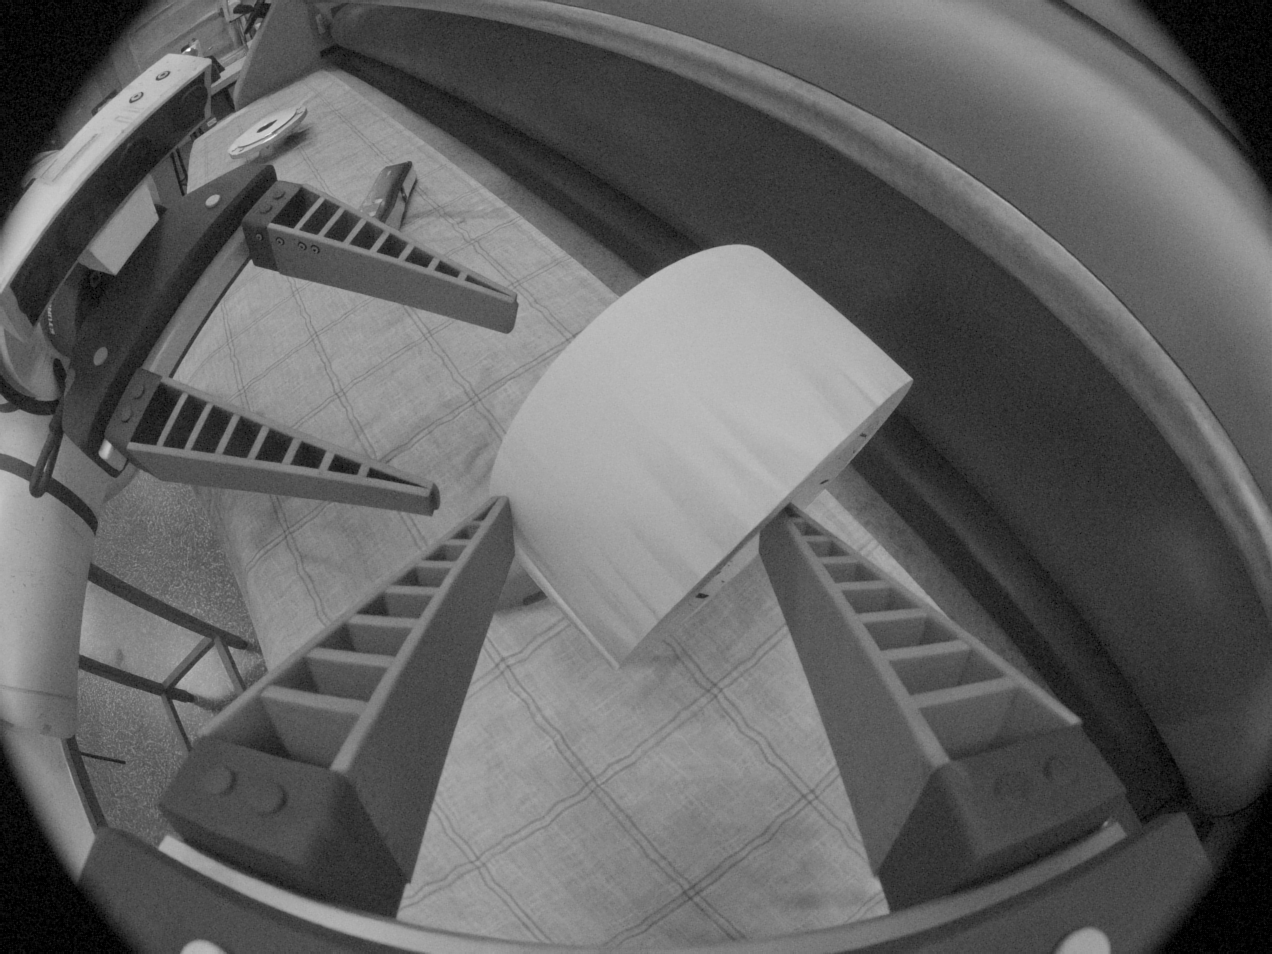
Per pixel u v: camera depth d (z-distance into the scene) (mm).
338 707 52
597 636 123
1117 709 242
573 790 229
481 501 294
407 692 61
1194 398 98
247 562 276
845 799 225
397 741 56
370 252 132
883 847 51
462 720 242
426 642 69
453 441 310
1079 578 215
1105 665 252
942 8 132
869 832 55
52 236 54
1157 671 180
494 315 148
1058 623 272
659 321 103
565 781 231
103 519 1242
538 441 110
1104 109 106
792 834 218
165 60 67
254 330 360
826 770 232
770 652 259
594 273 374
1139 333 108
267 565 273
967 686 55
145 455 95
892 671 59
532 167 475
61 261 62
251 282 389
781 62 158
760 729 242
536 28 240
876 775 56
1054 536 220
